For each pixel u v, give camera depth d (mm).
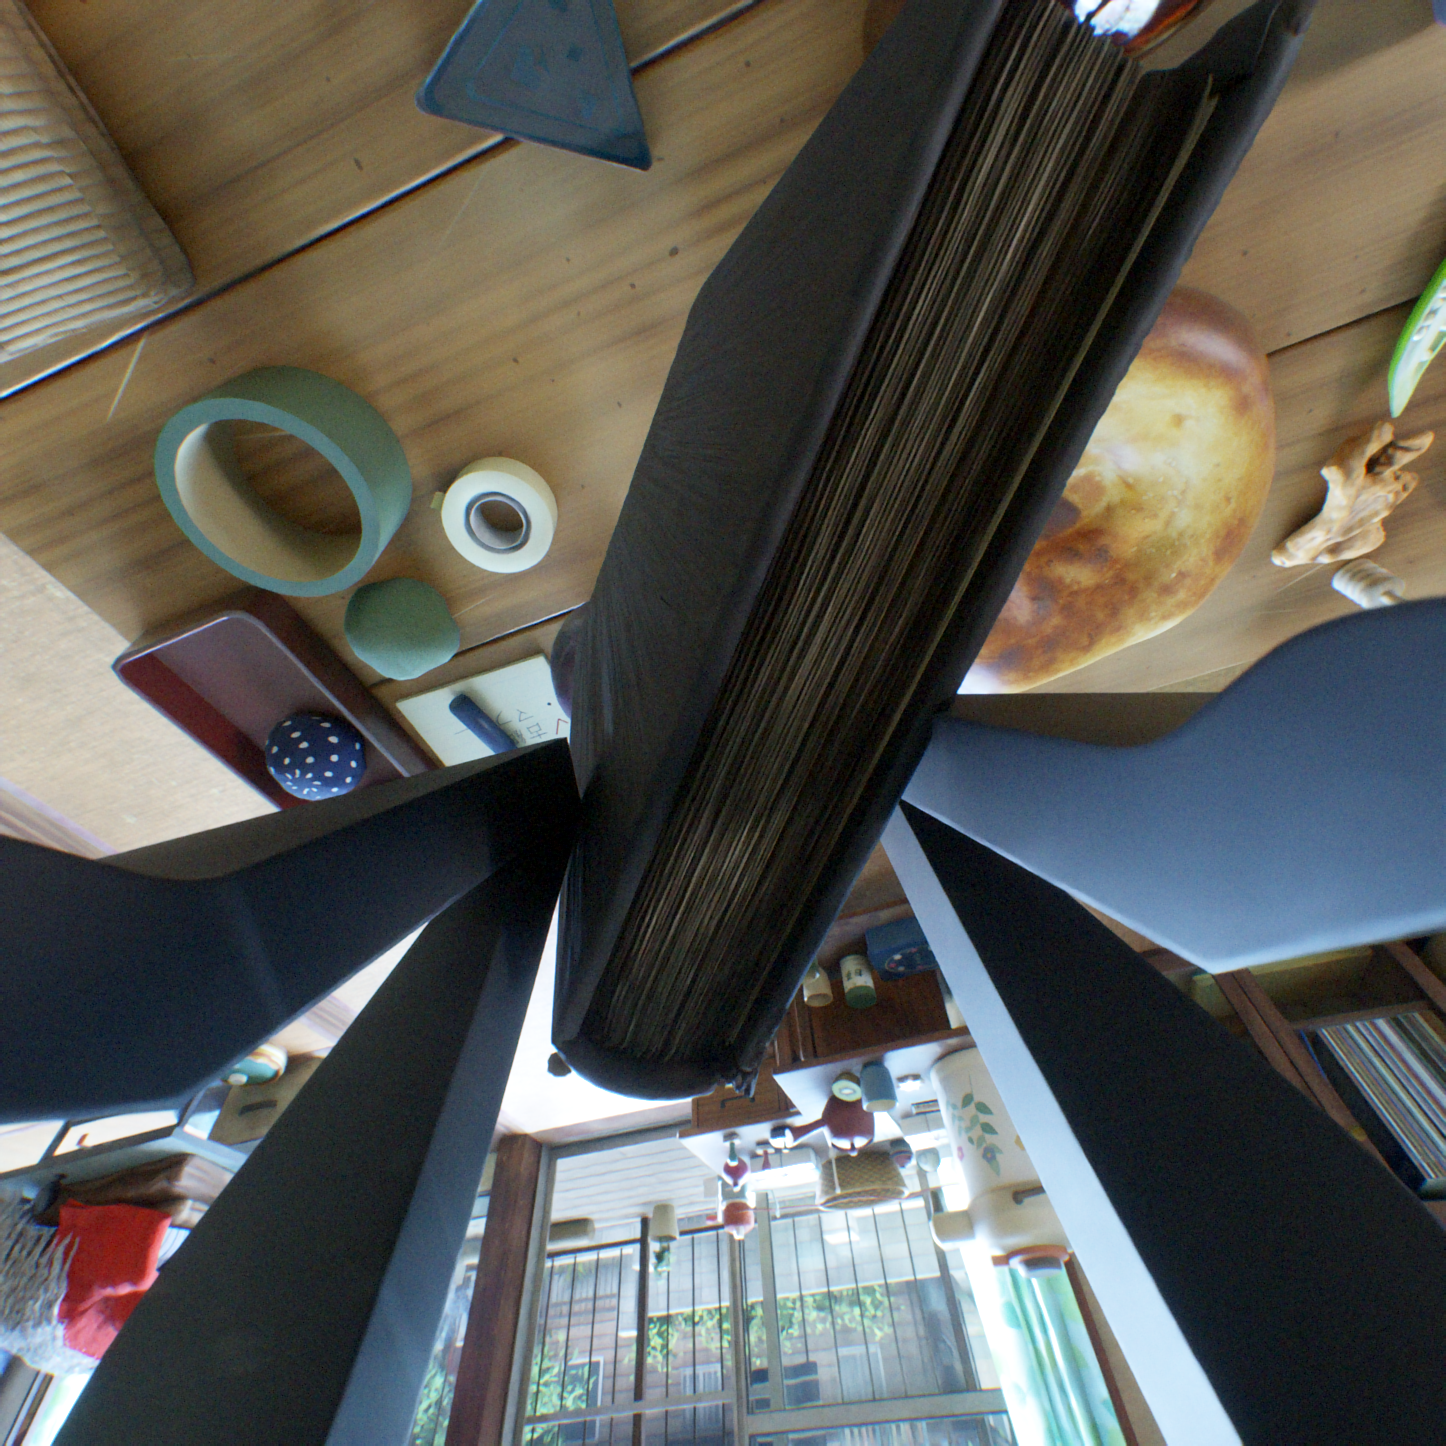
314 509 366
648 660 76
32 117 241
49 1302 1749
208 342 315
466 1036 58
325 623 410
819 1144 1921
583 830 82
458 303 309
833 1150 1918
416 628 376
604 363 327
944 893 63
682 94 268
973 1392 1842
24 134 243
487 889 71
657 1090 70
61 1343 1778
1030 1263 1126
